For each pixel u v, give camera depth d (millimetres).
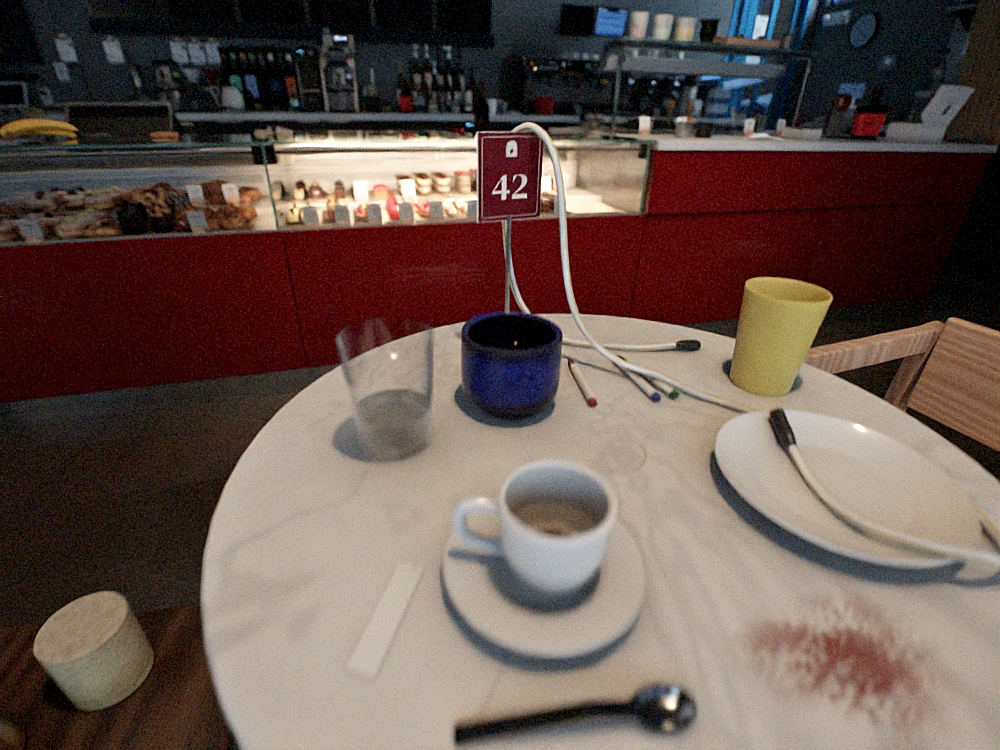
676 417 443
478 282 1899
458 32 3992
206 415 1747
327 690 232
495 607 258
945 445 411
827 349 670
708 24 2114
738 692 233
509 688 234
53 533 1254
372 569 293
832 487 354
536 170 479
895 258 2484
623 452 397
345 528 321
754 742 214
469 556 287
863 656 249
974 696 231
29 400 1637
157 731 466
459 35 4004
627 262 2046
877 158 2145
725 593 282
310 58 3491
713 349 570
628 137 2012
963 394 727
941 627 263
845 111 2553
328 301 1769
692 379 506
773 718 223
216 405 1806
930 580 290
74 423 1689
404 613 268
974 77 2333
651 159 1882
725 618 268
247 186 2074
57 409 1677
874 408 461
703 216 2046
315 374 1890
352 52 3600
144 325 1629
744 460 374
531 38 4249
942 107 2225
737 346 484
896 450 378
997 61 2231
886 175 2203
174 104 3660
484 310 1963
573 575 247
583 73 4027
